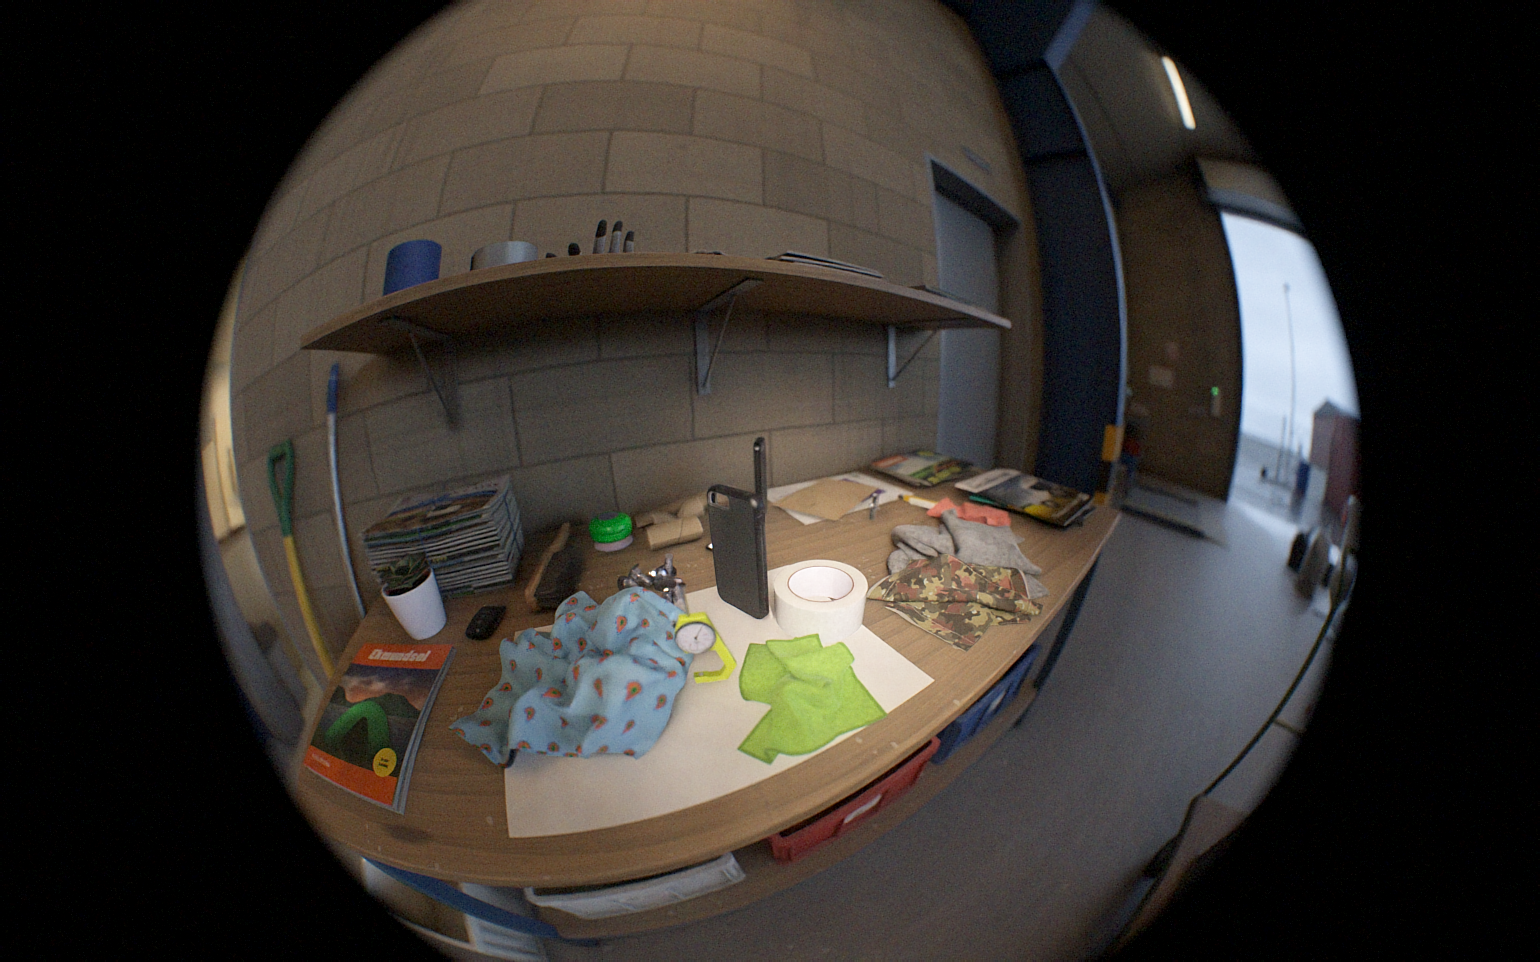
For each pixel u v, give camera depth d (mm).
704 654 369
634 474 774
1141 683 831
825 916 398
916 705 285
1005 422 1771
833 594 467
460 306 340
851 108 735
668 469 812
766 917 401
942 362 1181
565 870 111
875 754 238
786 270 485
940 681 309
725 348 803
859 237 890
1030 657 750
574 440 689
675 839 162
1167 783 344
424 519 376
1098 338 1363
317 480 333
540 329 591
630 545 628
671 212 644
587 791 188
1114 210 2816
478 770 168
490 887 209
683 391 782
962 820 621
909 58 733
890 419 1116
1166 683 750
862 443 1081
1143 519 2302
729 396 839
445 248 414
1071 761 673
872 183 857
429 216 357
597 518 610
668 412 778
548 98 371
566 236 553
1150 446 3565
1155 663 885
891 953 246
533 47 238
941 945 231
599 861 129
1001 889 346
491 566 443
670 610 379
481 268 310
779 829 188
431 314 319
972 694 285
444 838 83
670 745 249
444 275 436
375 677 194
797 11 475
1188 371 2689
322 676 305
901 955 232
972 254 1385
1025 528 629
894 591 444
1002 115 1097
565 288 415
